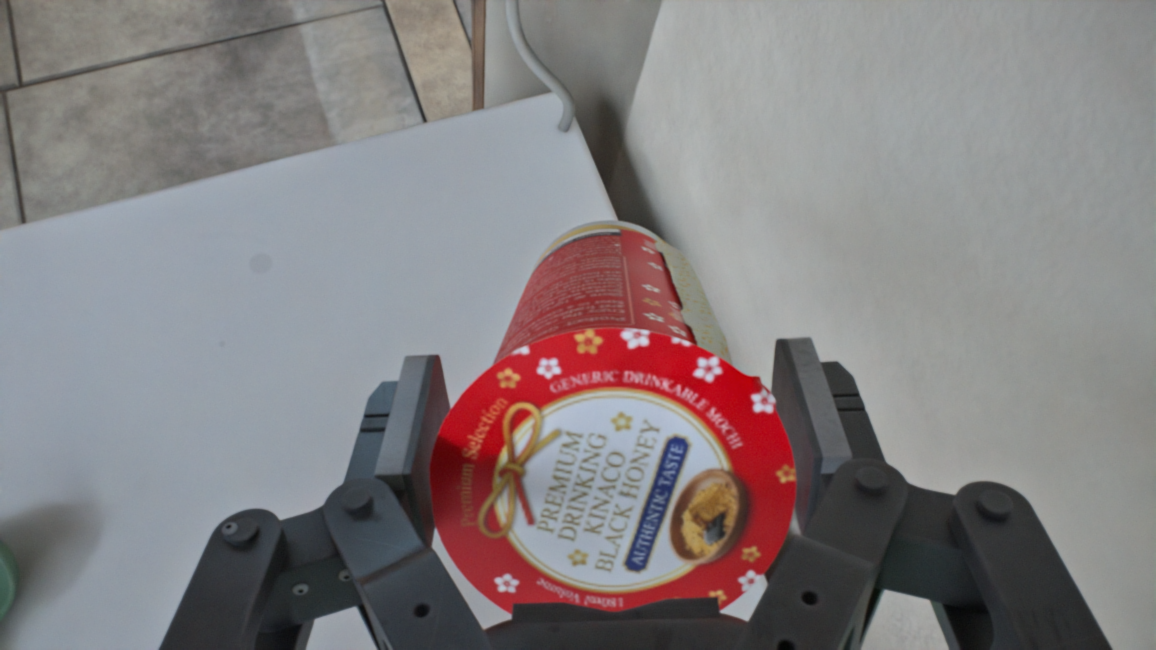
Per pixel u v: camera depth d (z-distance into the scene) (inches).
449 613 4.92
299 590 5.83
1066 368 9.92
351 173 19.88
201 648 5.07
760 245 16.55
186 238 18.96
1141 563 9.63
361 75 60.10
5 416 17.26
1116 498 9.73
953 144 10.66
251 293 18.66
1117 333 9.07
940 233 11.39
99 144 56.43
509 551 6.91
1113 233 8.76
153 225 18.99
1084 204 9.01
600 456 6.55
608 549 6.86
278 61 59.89
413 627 4.86
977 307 11.11
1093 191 8.85
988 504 5.44
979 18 9.65
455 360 18.56
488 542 6.88
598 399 6.37
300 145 57.76
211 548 5.68
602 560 6.90
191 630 5.18
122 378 17.76
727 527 6.74
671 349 6.20
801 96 13.65
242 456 17.44
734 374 6.25
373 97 59.57
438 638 4.79
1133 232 8.52
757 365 18.31
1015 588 5.00
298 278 18.87
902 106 11.38
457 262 19.35
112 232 18.84
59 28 59.21
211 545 5.70
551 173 20.36
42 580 16.27
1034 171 9.53
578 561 6.92
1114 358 9.20
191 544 16.76
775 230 15.80
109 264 18.58
